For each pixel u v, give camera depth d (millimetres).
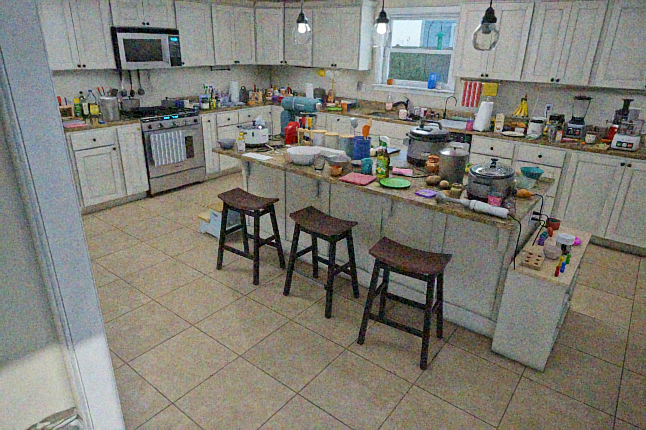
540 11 4025
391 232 2989
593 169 3840
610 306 3097
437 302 2532
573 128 4208
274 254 3716
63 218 1549
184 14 5024
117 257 3595
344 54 5475
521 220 2276
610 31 3745
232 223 4304
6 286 1618
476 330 2768
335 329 2770
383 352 2576
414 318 2902
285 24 5920
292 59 6028
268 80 6796
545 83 4186
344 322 2841
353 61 5421
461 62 4611
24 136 1388
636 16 3611
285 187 3521
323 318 2876
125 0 4458
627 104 3919
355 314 2928
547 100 4490
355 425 2080
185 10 5023
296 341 2650
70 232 1582
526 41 4167
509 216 2248
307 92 5971
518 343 2493
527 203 2442
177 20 4972
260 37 5961
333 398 2234
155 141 4680
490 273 2617
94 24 4281
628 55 3717
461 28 4504
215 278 3320
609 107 4176
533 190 2666
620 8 3659
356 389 2296
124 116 4744
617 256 3847
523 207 2379
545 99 4499
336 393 2266
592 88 4217
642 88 3721
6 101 1359
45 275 1670
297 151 3185
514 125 4535
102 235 3982
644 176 3622
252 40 5924
